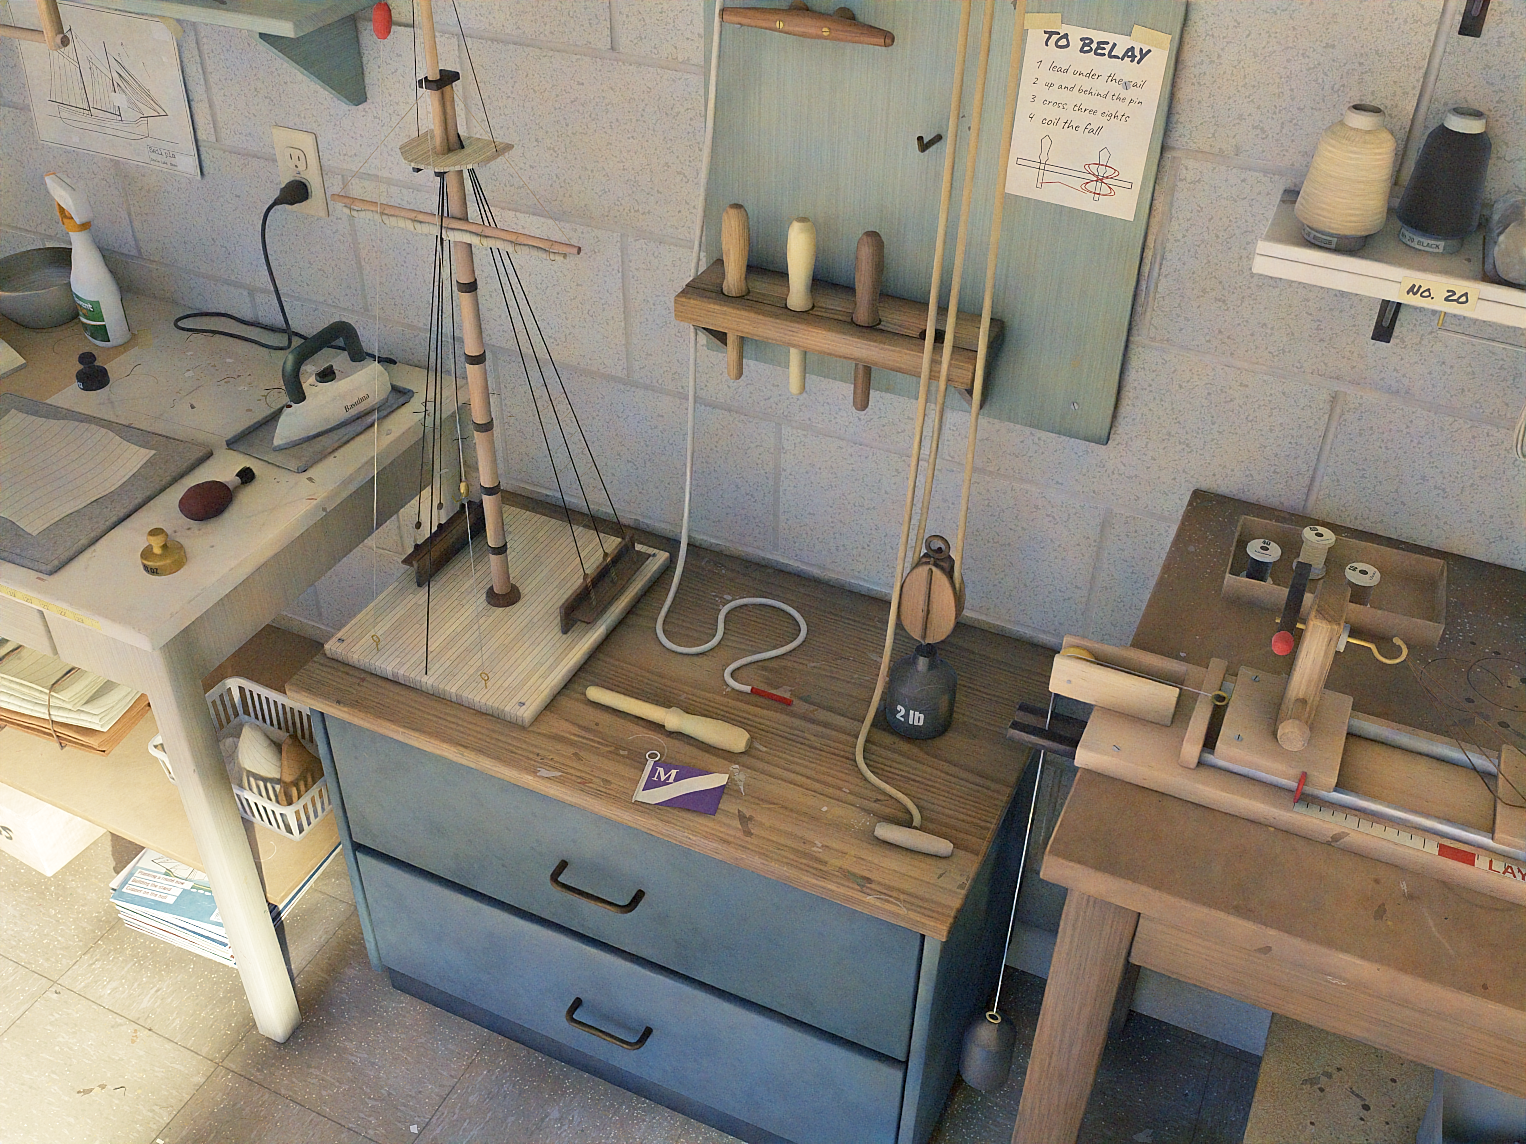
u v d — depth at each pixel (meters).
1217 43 1.290
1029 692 1.665
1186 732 1.170
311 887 2.183
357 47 1.692
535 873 1.681
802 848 1.470
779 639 1.734
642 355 1.772
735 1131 1.851
